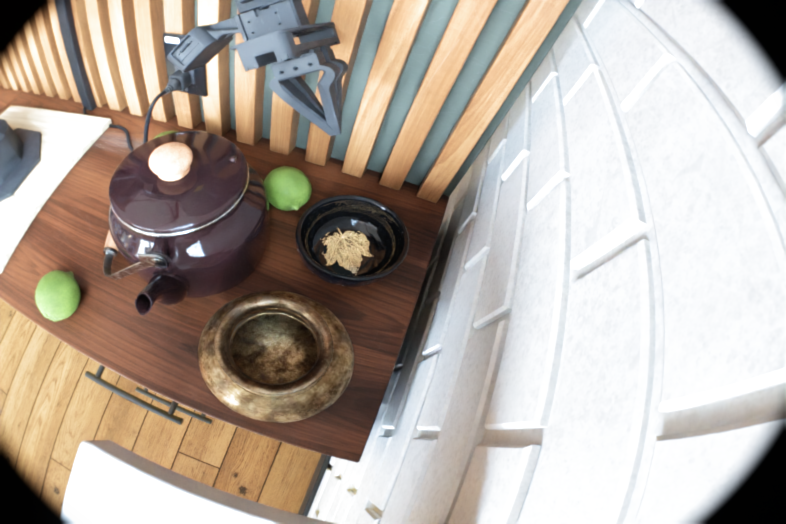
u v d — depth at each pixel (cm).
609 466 11.5
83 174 47.1
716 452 7.1
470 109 41.2
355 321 46.2
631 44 21.9
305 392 32.2
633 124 20.1
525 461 17.1
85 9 35.0
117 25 36.8
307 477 79.4
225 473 74.9
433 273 65.5
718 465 6.7
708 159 12.6
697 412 9.5
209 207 33.1
